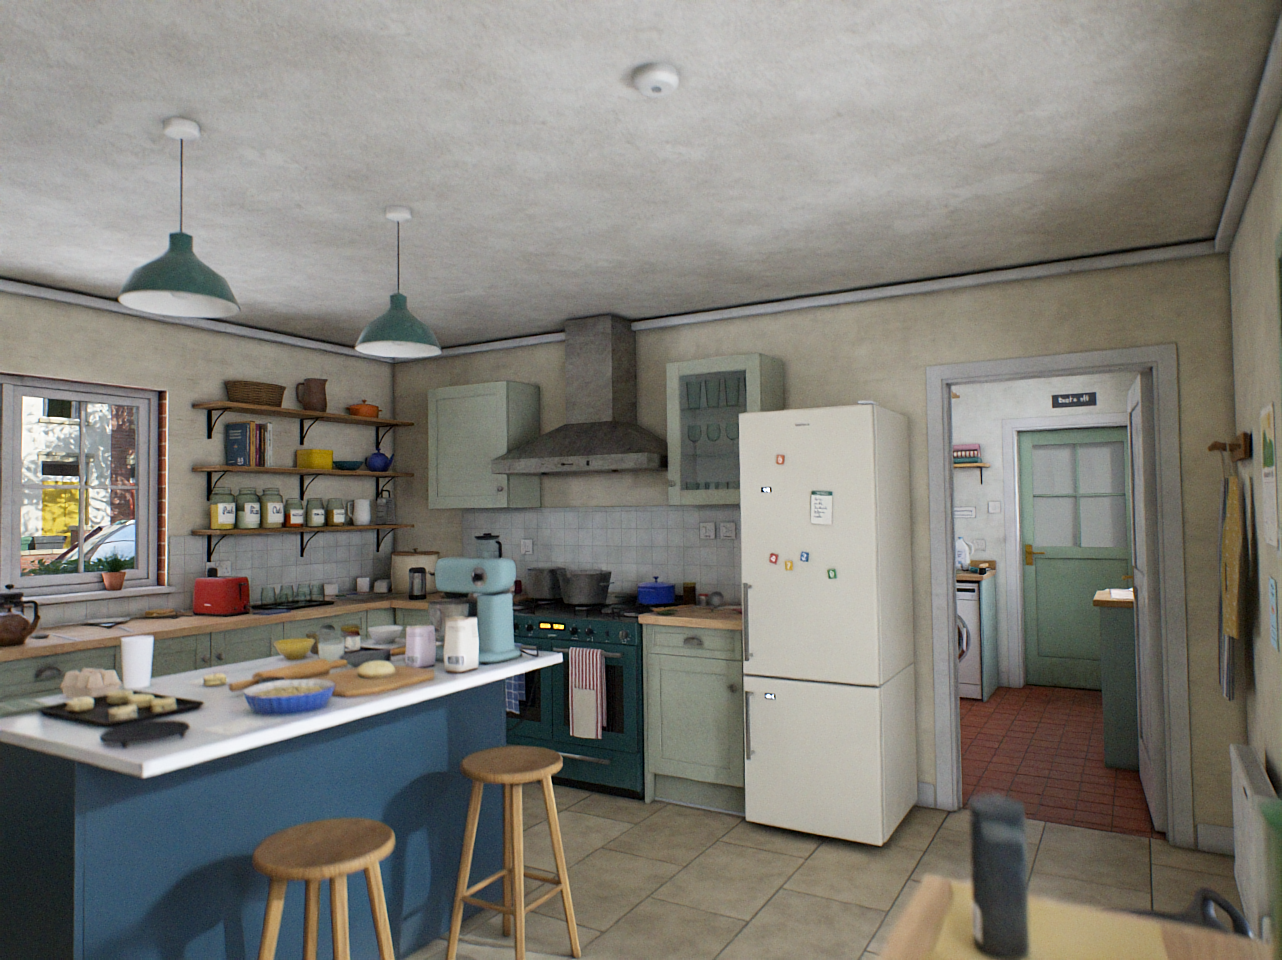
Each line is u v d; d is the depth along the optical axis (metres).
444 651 2.724
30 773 2.005
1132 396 4.151
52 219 3.101
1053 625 6.653
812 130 2.448
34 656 3.374
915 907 1.095
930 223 3.271
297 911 2.390
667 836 3.715
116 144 2.481
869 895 3.128
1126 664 4.574
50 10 1.819
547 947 2.787
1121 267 3.686
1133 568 4.388
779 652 3.710
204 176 2.724
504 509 5.352
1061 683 6.603
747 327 4.560
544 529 5.192
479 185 2.830
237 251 3.507
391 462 5.521
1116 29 1.946
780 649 3.708
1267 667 2.802
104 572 4.266
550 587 4.864
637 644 4.147
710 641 3.994
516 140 2.489
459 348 5.519
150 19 1.857
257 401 4.731
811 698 3.633
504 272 3.869
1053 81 2.182
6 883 2.049
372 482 5.694
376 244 3.439
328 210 3.045
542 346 5.244
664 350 4.812
